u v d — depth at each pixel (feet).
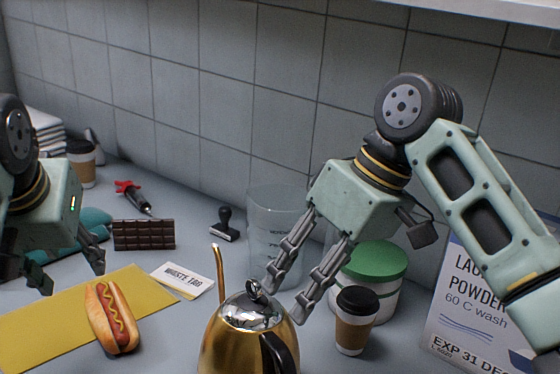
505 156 2.790
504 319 2.535
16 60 5.162
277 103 3.524
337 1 2.994
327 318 3.100
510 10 1.773
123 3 3.994
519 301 1.529
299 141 3.542
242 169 3.956
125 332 2.698
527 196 2.806
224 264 3.498
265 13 3.302
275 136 3.646
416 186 3.166
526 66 2.562
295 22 3.203
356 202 1.859
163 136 4.333
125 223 3.449
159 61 4.016
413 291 3.365
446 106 1.744
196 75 3.851
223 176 4.106
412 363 2.831
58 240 1.840
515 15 1.770
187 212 4.043
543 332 1.485
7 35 5.081
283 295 3.258
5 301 3.067
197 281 3.292
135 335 2.709
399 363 2.826
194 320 3.021
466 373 2.791
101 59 4.405
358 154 1.917
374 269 2.892
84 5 4.261
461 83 2.773
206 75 3.794
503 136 2.756
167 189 4.339
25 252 3.302
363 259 2.968
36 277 2.128
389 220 1.958
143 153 4.577
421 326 3.087
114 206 4.058
